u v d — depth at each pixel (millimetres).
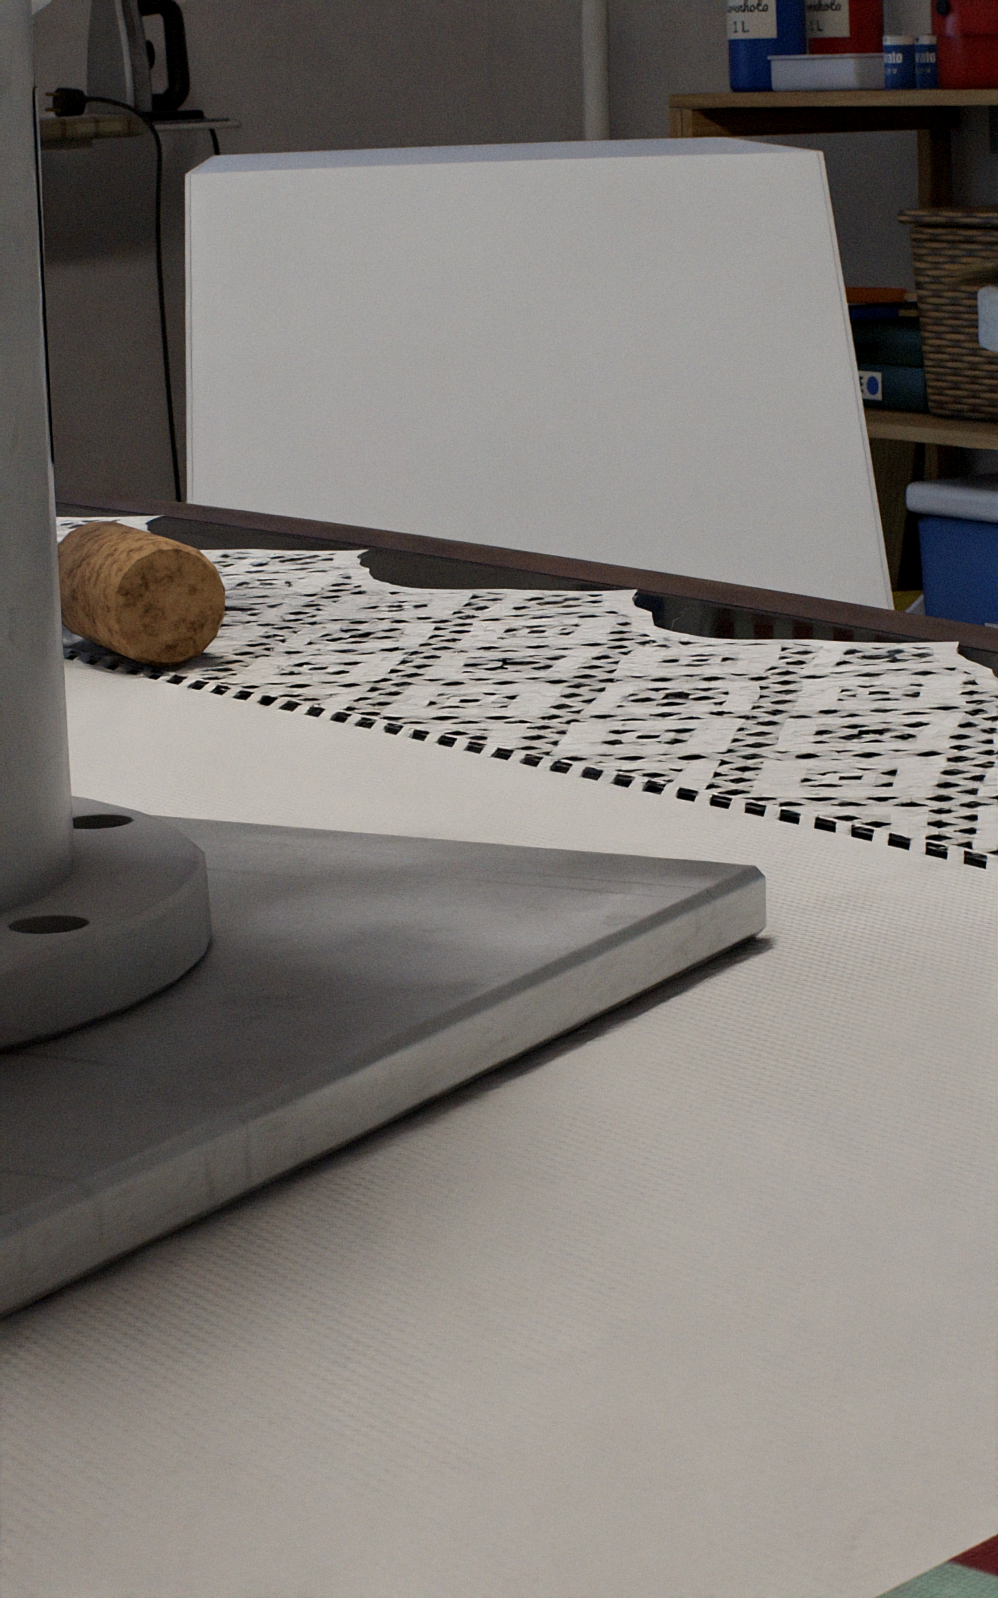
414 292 1873
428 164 1924
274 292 1873
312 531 884
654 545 1780
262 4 4830
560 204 1908
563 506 1794
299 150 4894
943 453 4295
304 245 1892
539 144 2354
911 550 4351
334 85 4910
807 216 1904
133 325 4794
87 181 4725
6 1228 324
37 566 405
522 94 4984
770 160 1926
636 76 4760
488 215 1903
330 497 1797
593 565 797
